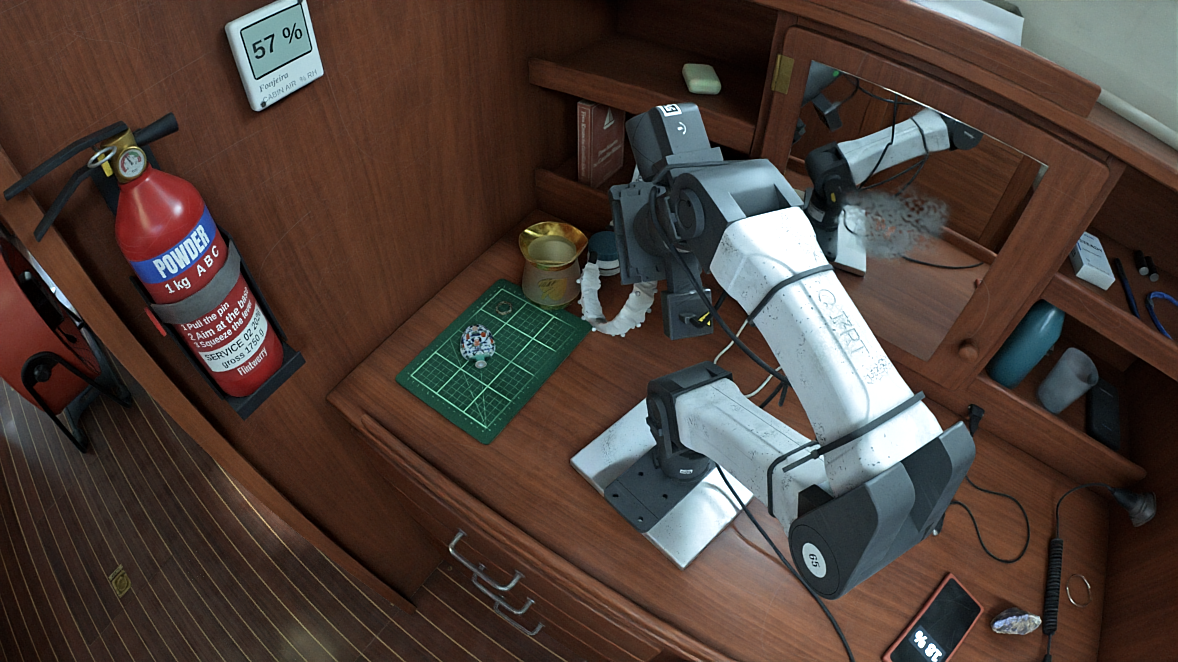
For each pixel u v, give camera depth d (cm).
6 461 140.1
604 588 54.1
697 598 55.4
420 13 55.7
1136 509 48.4
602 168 92.2
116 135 29.8
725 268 36.0
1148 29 30.6
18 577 113.1
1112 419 59.4
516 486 64.6
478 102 72.4
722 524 59.3
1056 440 59.5
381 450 71.4
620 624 57.0
